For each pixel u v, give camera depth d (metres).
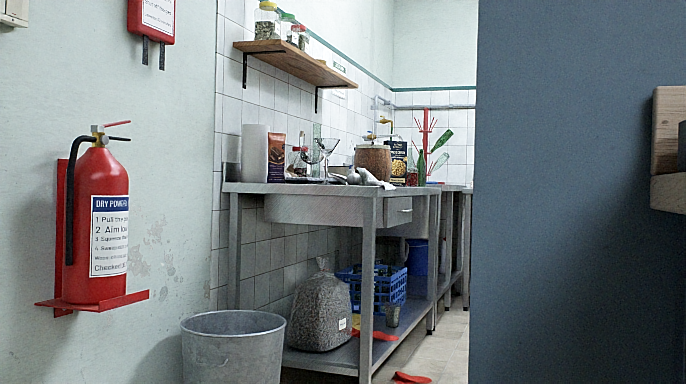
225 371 1.689
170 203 1.898
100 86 1.583
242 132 2.222
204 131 2.079
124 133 1.679
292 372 2.563
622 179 0.600
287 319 2.730
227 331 1.998
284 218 2.301
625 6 0.599
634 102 0.596
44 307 1.424
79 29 1.507
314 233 3.126
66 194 1.357
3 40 1.297
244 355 1.698
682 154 0.520
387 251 4.688
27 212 1.369
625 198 0.599
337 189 2.030
